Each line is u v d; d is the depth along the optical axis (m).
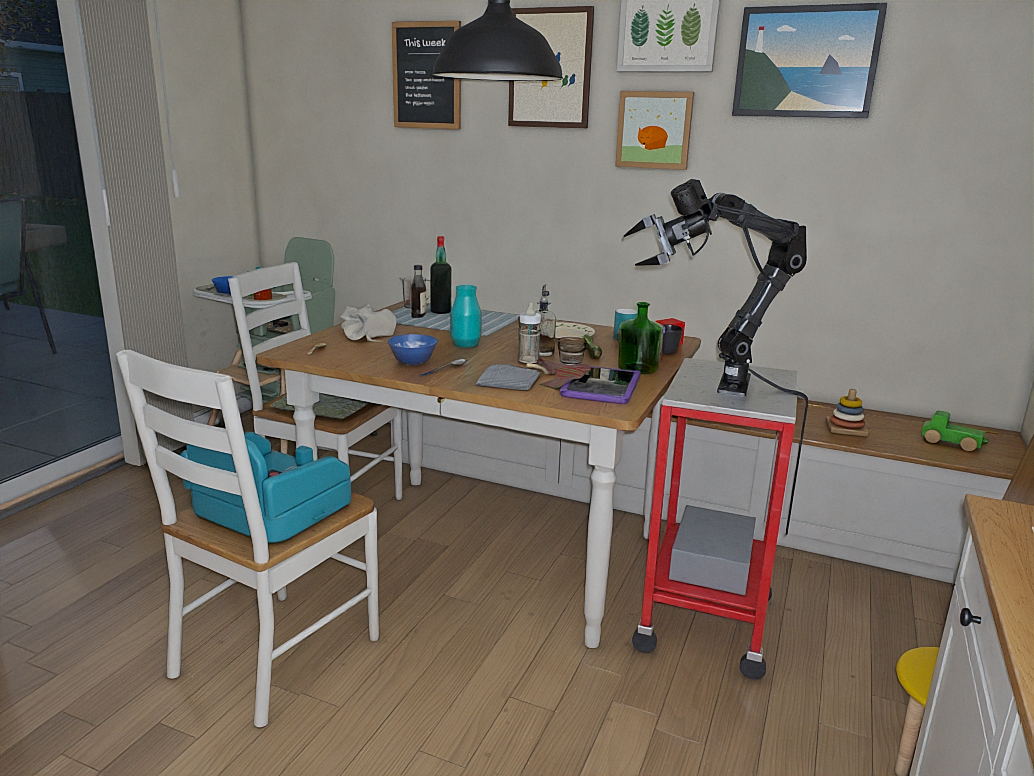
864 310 2.877
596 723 1.985
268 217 3.846
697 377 2.192
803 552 2.816
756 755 1.900
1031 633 1.049
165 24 3.215
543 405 2.009
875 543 2.686
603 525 2.119
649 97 2.947
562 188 3.204
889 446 2.619
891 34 2.603
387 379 2.176
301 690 2.069
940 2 2.526
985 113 2.562
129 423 3.225
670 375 2.282
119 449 3.402
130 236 3.071
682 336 2.597
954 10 2.517
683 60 2.865
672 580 2.222
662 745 1.921
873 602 2.531
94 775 1.791
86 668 2.130
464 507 3.068
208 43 3.433
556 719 1.994
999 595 1.133
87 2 2.757
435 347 2.493
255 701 1.931
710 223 3.008
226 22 3.509
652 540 2.137
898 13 2.579
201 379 1.669
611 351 2.506
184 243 3.476
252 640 2.259
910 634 2.376
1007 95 2.525
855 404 2.692
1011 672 0.989
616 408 2.003
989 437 2.723
